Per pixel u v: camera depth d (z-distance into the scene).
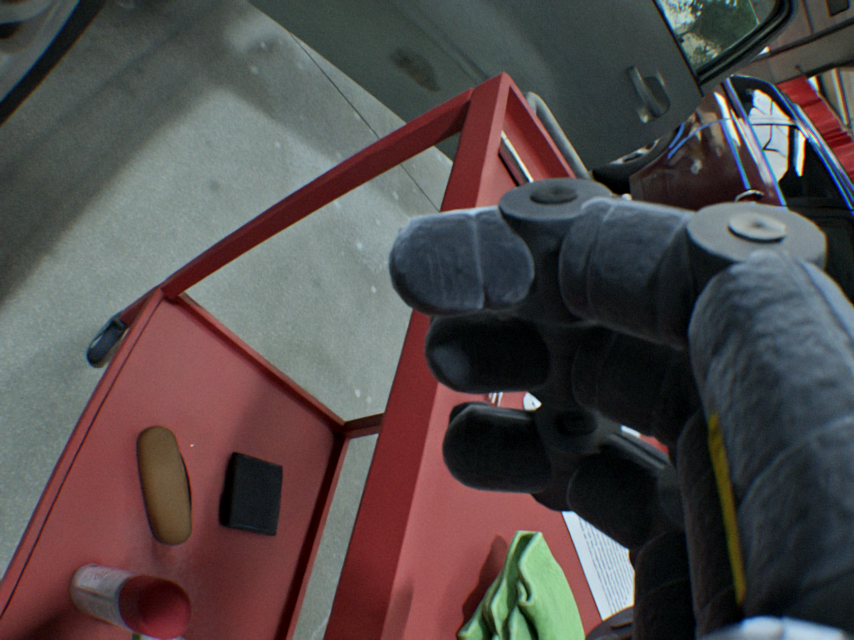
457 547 0.266
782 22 1.186
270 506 0.815
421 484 0.224
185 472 0.738
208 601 0.698
